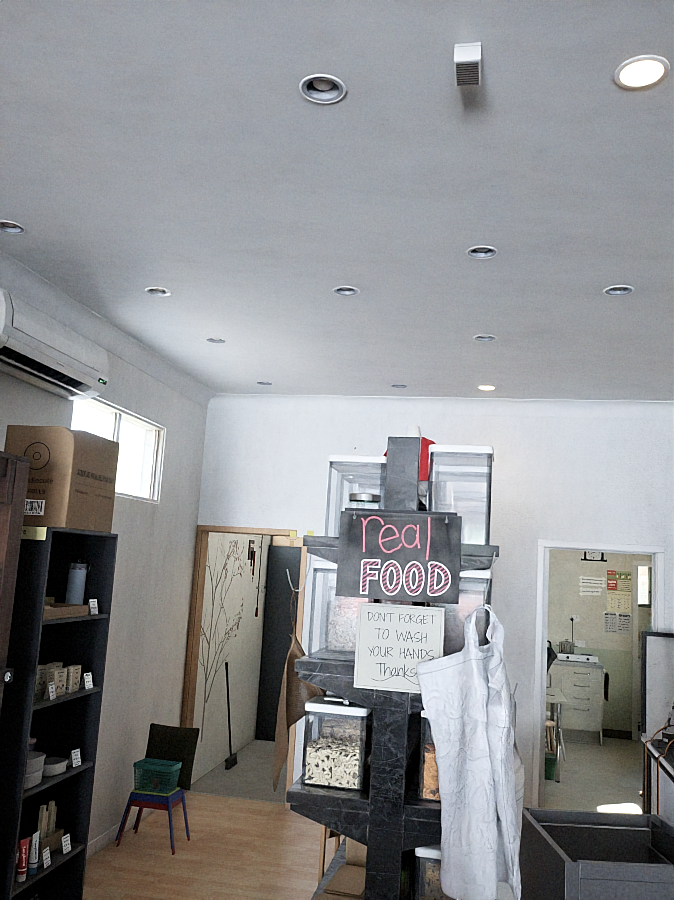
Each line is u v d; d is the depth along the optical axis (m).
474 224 3.017
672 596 5.626
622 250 3.172
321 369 5.415
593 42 1.955
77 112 2.410
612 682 9.491
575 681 9.069
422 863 1.731
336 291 3.847
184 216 3.103
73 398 4.294
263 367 5.458
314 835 5.405
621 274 3.420
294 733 5.974
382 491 1.943
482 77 2.120
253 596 8.008
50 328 3.769
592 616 9.650
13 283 3.833
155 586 5.625
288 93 2.246
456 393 5.894
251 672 8.021
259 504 6.324
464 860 1.550
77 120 2.455
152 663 5.615
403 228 3.091
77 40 2.069
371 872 1.681
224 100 2.300
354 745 1.854
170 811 4.951
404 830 1.684
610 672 9.512
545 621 5.910
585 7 1.837
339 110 2.315
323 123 2.388
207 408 6.524
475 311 4.020
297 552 8.396
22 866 3.119
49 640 3.733
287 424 6.382
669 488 5.742
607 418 5.903
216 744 7.029
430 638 1.730
